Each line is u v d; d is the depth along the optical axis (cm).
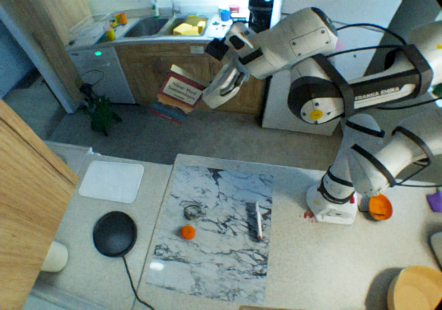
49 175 27.6
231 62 43.5
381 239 66.7
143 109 245.0
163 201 81.0
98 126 216.4
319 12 29.5
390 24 128.3
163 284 63.1
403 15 114.6
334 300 56.8
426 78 25.1
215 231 73.6
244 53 38.6
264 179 84.9
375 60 151.4
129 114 241.4
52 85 211.0
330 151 200.9
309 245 68.7
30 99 281.5
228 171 87.6
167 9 192.2
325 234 70.5
